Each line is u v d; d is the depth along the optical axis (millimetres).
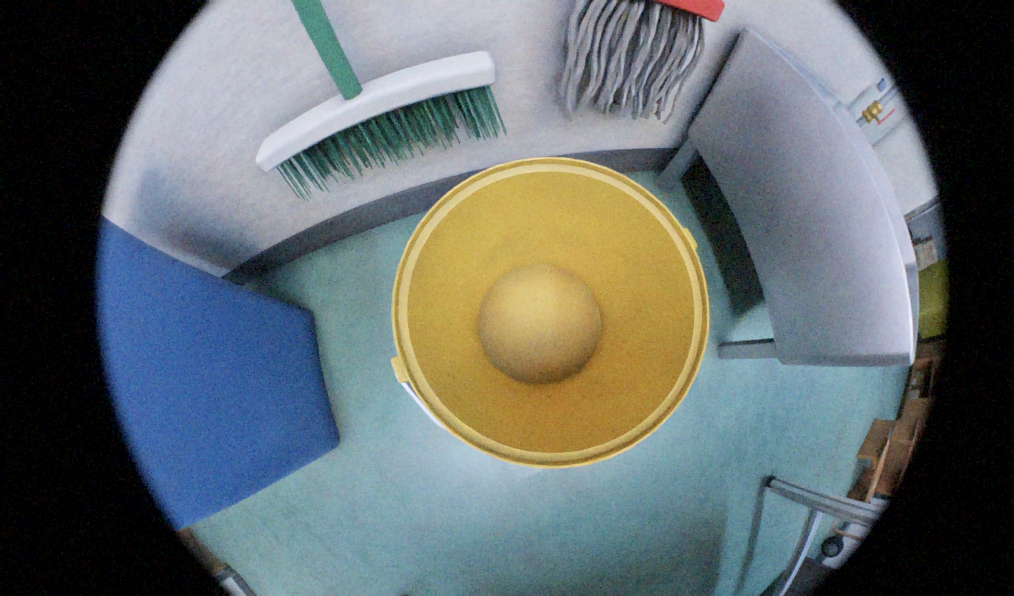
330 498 345
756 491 347
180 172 107
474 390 273
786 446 372
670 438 401
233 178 197
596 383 334
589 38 161
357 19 115
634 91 248
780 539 261
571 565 327
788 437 379
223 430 134
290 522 300
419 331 230
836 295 152
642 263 294
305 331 396
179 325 111
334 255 473
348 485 360
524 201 290
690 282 222
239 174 199
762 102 176
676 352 225
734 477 367
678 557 313
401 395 415
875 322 89
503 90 273
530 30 188
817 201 157
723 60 209
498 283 459
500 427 221
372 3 105
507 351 434
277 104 154
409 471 380
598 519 361
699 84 272
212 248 277
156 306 75
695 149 366
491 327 442
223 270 358
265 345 275
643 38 178
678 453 392
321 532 309
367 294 456
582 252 386
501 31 184
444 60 184
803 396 404
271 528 273
